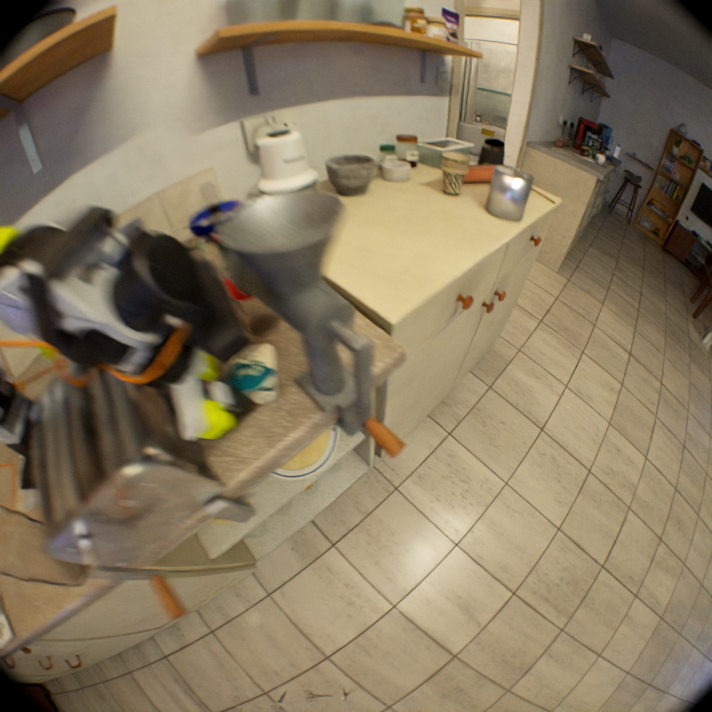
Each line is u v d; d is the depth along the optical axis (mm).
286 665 654
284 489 698
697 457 942
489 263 599
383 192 693
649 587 619
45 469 159
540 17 593
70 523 122
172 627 683
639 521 848
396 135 823
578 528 908
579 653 541
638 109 1656
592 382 1338
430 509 1039
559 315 1646
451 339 736
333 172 615
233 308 221
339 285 464
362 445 897
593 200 1593
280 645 708
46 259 87
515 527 960
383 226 575
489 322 975
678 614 421
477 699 515
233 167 567
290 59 435
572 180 1372
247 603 807
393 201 655
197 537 604
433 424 1257
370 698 567
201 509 255
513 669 580
